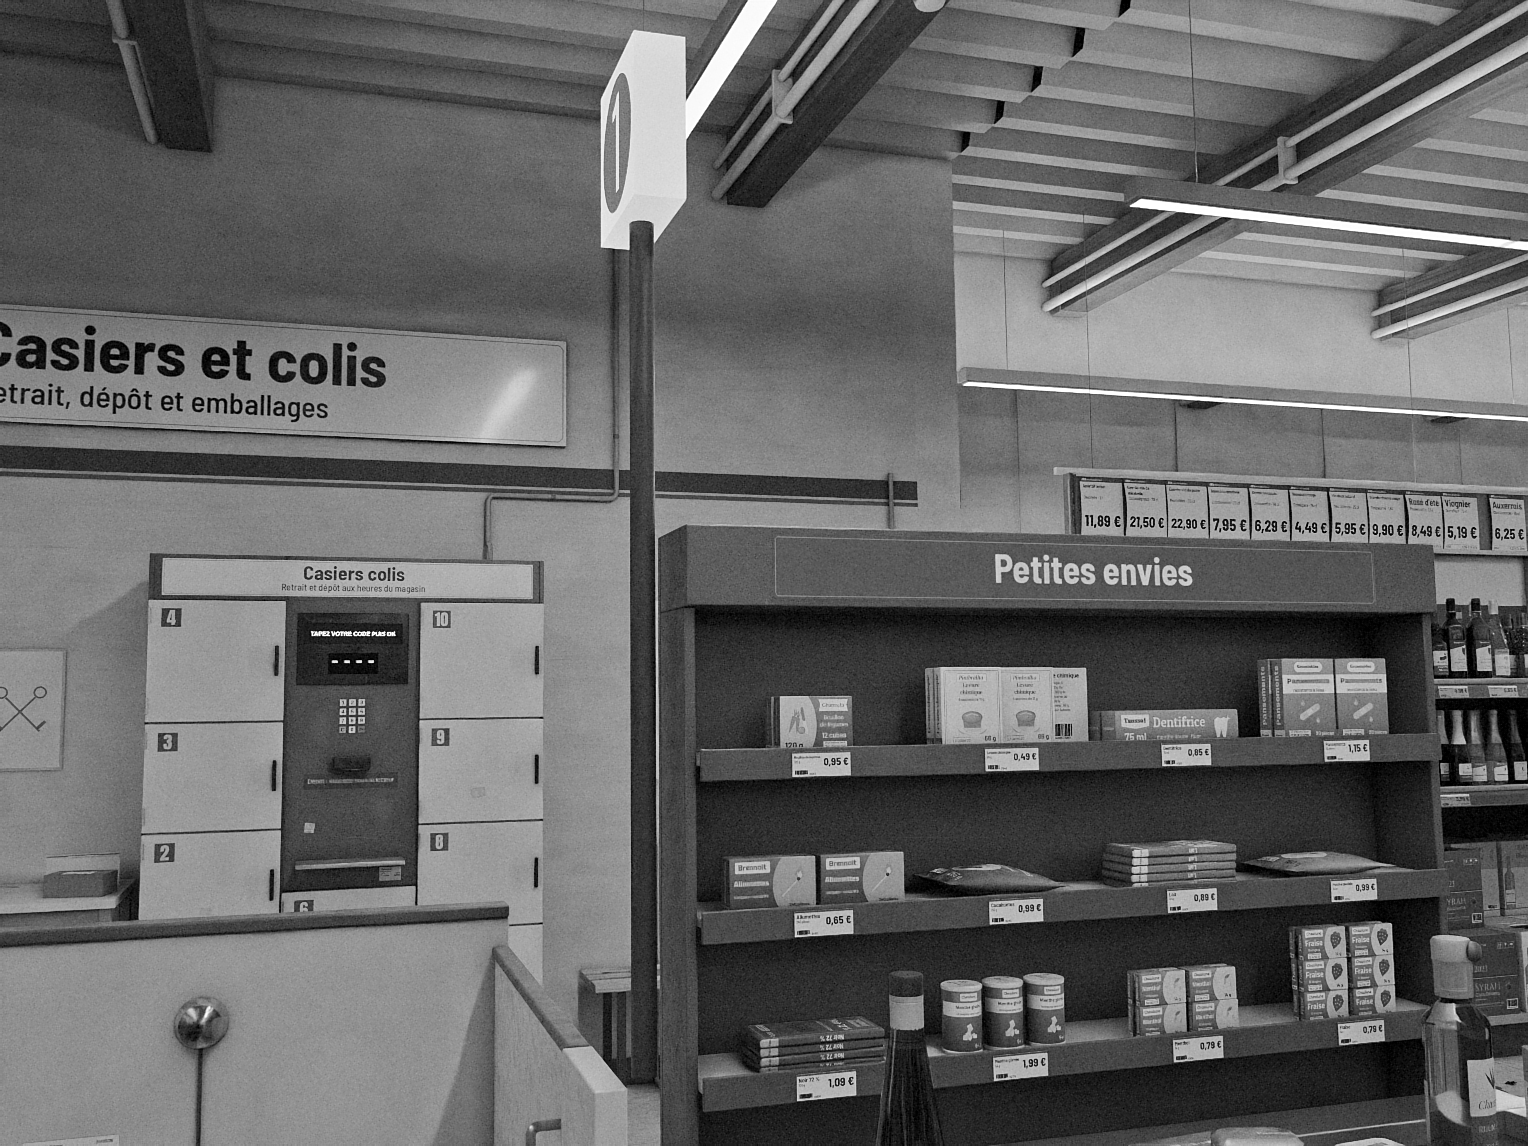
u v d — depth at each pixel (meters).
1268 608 1.946
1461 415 7.894
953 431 6.057
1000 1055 1.750
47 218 5.039
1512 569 6.831
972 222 7.045
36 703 4.873
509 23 4.888
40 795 4.855
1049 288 7.573
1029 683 1.861
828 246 5.962
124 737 4.953
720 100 5.532
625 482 5.591
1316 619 2.131
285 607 4.664
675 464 5.664
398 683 4.763
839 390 5.913
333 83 5.341
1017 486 9.561
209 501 5.114
